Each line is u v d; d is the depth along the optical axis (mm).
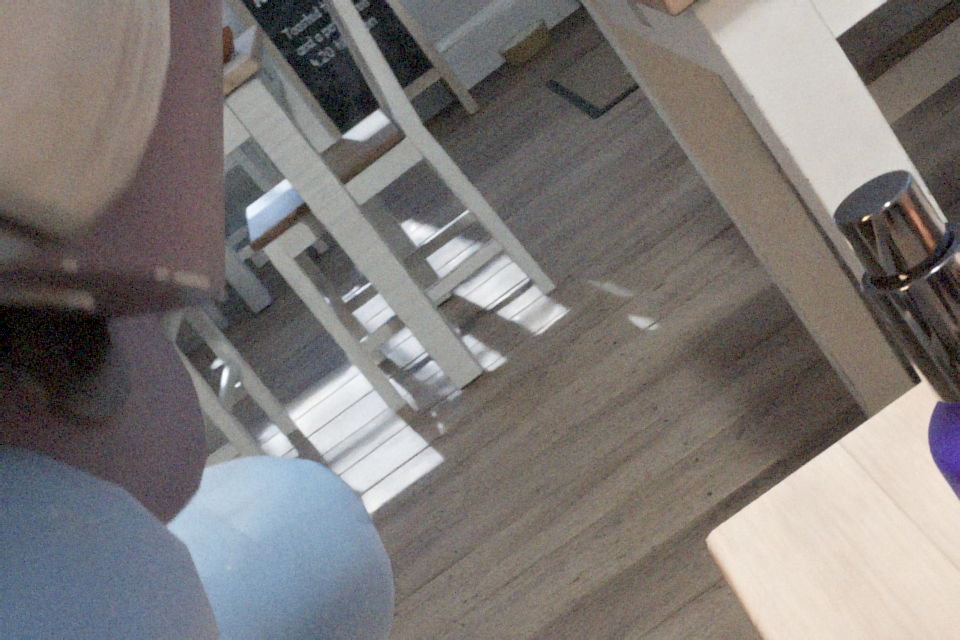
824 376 2216
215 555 113
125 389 68
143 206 58
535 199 3946
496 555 2402
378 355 3602
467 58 5721
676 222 3142
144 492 66
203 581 111
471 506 2615
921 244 268
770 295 2561
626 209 3413
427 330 3067
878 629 357
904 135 2769
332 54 5303
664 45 1467
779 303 2513
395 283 3035
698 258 2902
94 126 51
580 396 2710
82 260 56
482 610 2283
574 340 2963
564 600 2155
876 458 417
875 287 276
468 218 3555
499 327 3295
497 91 5394
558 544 2303
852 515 402
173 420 70
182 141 60
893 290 271
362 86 5311
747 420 2254
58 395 65
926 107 2811
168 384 72
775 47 1161
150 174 58
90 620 56
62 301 61
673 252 3008
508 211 4011
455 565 2465
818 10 1164
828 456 433
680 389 2481
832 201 1197
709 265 2838
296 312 4557
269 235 3117
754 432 2209
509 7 5691
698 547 2046
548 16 5715
